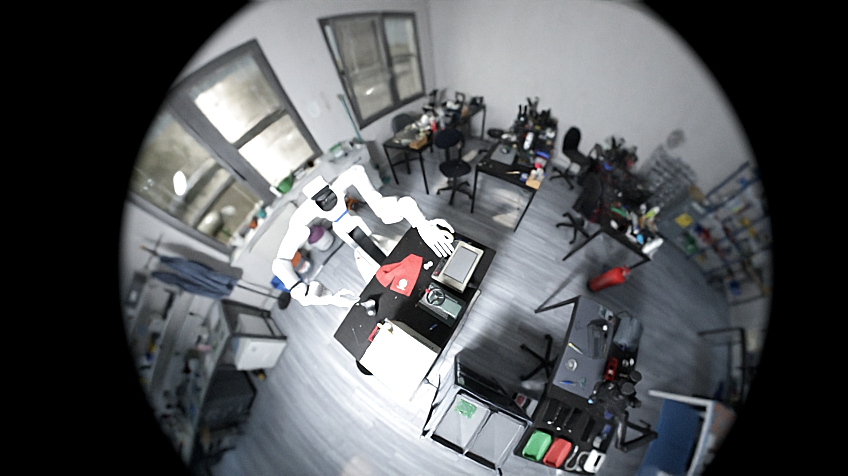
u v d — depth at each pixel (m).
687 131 0.755
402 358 0.636
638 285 1.573
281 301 1.762
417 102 2.374
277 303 1.779
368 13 0.726
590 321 0.843
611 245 1.848
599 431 0.557
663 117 0.900
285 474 0.819
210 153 0.572
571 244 1.858
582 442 0.550
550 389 0.719
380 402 1.312
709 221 0.986
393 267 1.077
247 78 0.494
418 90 2.201
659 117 0.941
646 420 0.877
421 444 1.131
